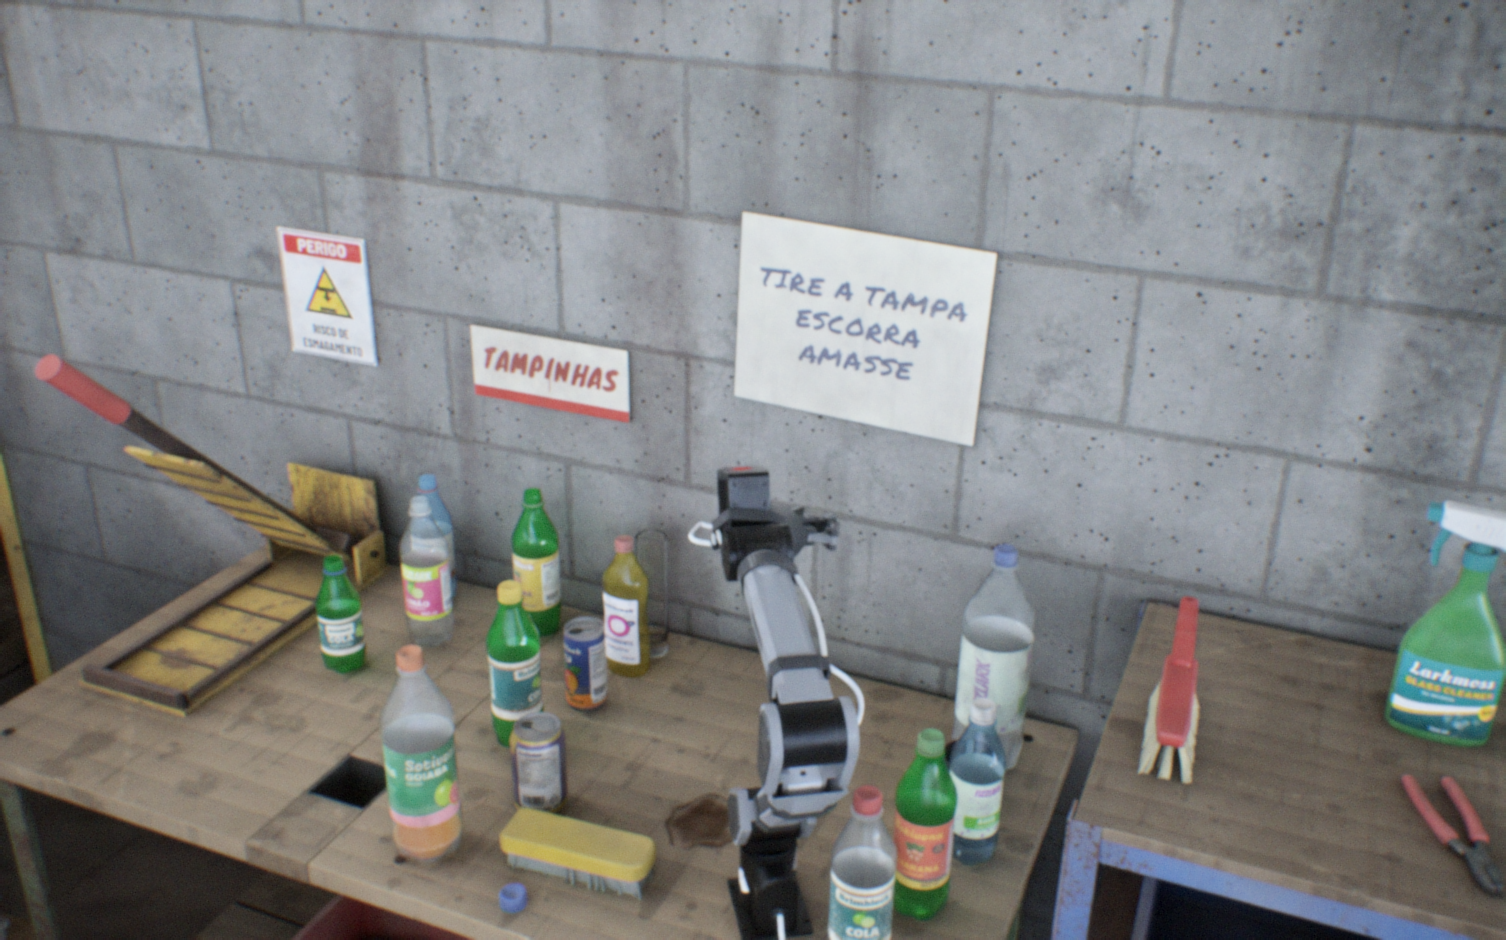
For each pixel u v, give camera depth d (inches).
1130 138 63.42
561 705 76.19
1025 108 64.70
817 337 72.90
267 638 80.21
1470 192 58.98
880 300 70.76
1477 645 58.05
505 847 63.58
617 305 77.20
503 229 78.17
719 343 75.65
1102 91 63.11
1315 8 58.58
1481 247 59.59
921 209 68.45
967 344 69.87
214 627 82.04
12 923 86.20
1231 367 65.60
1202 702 62.54
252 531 95.17
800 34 67.44
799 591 79.81
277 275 85.72
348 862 64.35
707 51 69.58
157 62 83.02
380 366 85.34
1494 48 56.66
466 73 75.29
